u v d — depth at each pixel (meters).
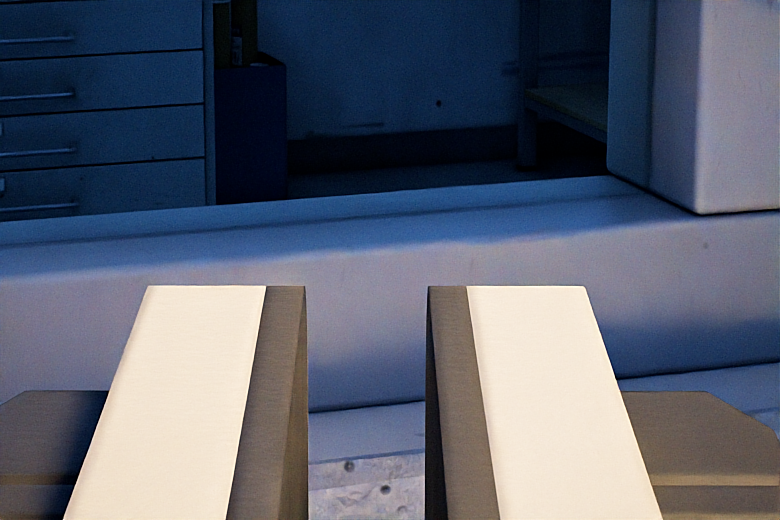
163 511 0.071
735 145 0.619
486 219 0.618
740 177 0.621
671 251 0.620
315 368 0.593
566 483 0.073
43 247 0.587
